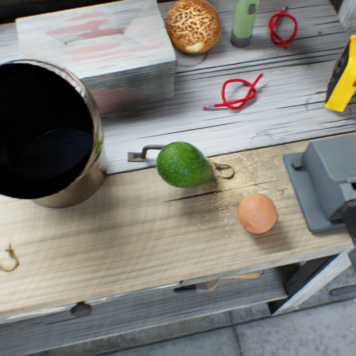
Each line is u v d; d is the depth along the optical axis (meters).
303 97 0.829
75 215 0.711
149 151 0.769
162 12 0.922
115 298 0.834
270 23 0.903
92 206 0.719
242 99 0.806
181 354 1.422
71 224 0.704
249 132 0.791
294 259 0.864
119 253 0.684
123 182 0.740
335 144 0.698
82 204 0.720
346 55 0.733
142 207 0.720
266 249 0.692
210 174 0.711
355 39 0.727
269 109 0.815
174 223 0.709
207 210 0.720
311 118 0.808
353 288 0.614
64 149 0.767
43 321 1.232
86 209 0.716
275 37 0.897
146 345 1.433
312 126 0.800
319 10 0.934
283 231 0.707
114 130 0.787
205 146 0.776
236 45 0.874
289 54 0.878
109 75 0.722
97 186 0.723
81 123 0.760
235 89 0.834
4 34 0.885
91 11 0.778
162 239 0.696
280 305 1.367
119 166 0.754
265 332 1.459
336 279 1.544
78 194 0.695
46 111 0.734
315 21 0.920
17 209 0.714
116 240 0.694
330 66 0.865
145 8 0.784
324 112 0.814
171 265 0.677
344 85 0.738
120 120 0.797
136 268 0.674
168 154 0.657
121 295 0.816
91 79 0.719
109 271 0.671
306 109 0.817
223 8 0.931
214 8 0.856
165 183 0.741
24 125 0.730
